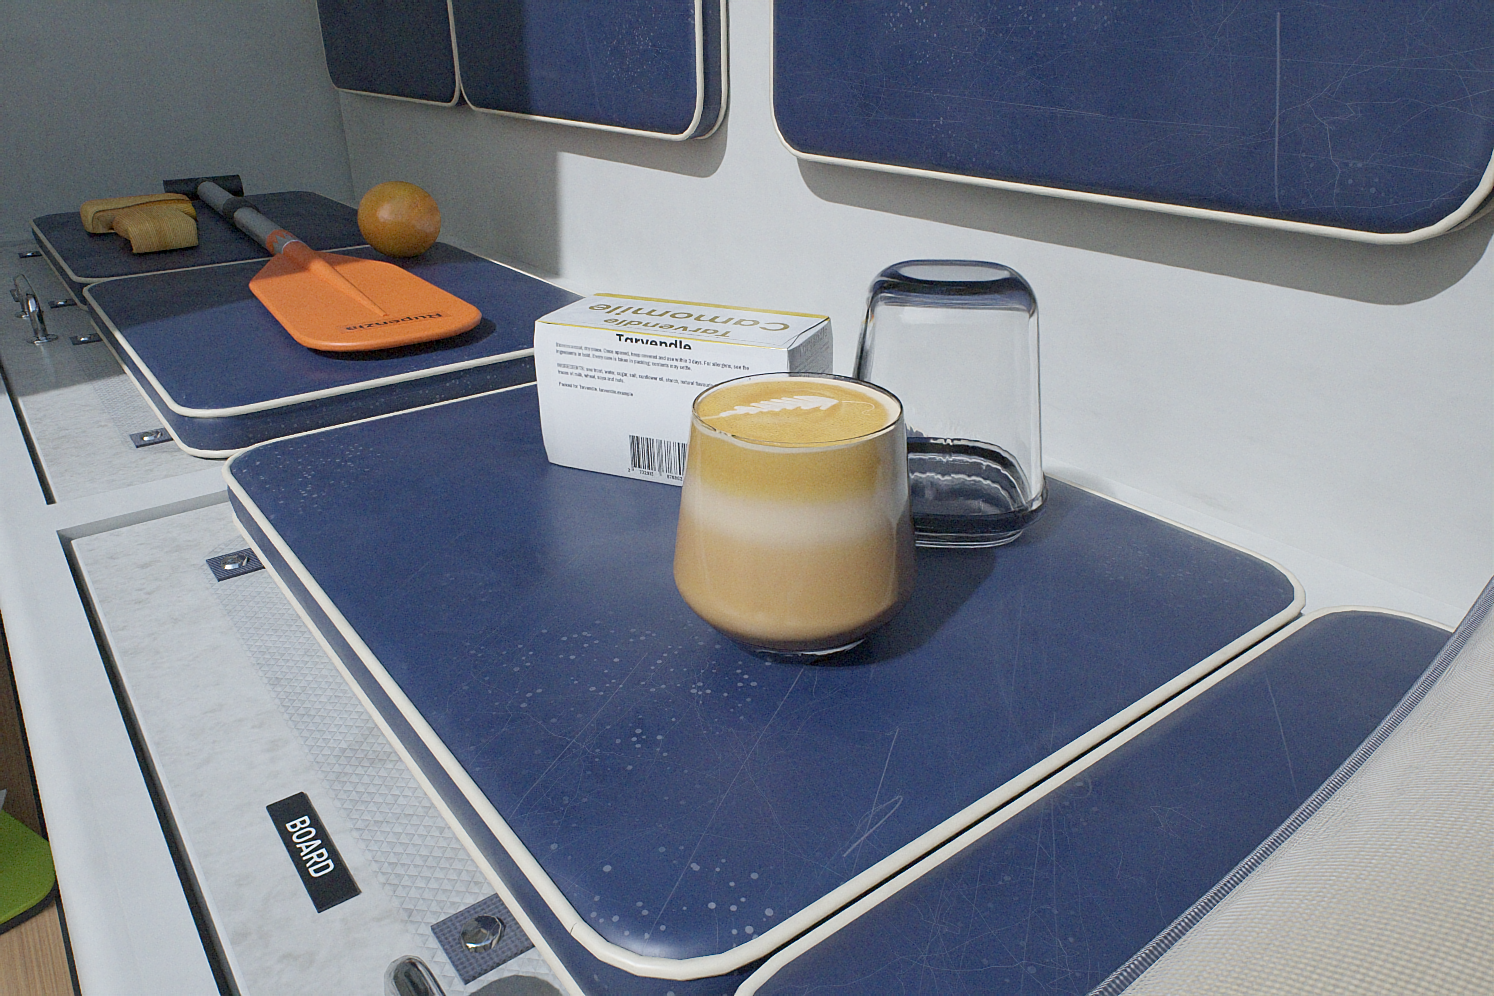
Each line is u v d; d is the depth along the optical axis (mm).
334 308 793
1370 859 191
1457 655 285
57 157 1352
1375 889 182
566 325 509
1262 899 194
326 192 1564
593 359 509
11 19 1279
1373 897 180
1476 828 188
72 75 1333
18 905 876
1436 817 196
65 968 837
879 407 366
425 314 774
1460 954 164
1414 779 214
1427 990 160
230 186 1370
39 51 1305
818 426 350
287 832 355
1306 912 184
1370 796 216
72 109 1345
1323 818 217
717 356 482
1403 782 215
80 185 1376
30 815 999
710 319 515
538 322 516
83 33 1326
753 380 393
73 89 1339
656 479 523
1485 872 177
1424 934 169
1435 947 166
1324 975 169
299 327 745
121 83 1367
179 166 1438
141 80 1379
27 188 1343
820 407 366
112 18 1339
